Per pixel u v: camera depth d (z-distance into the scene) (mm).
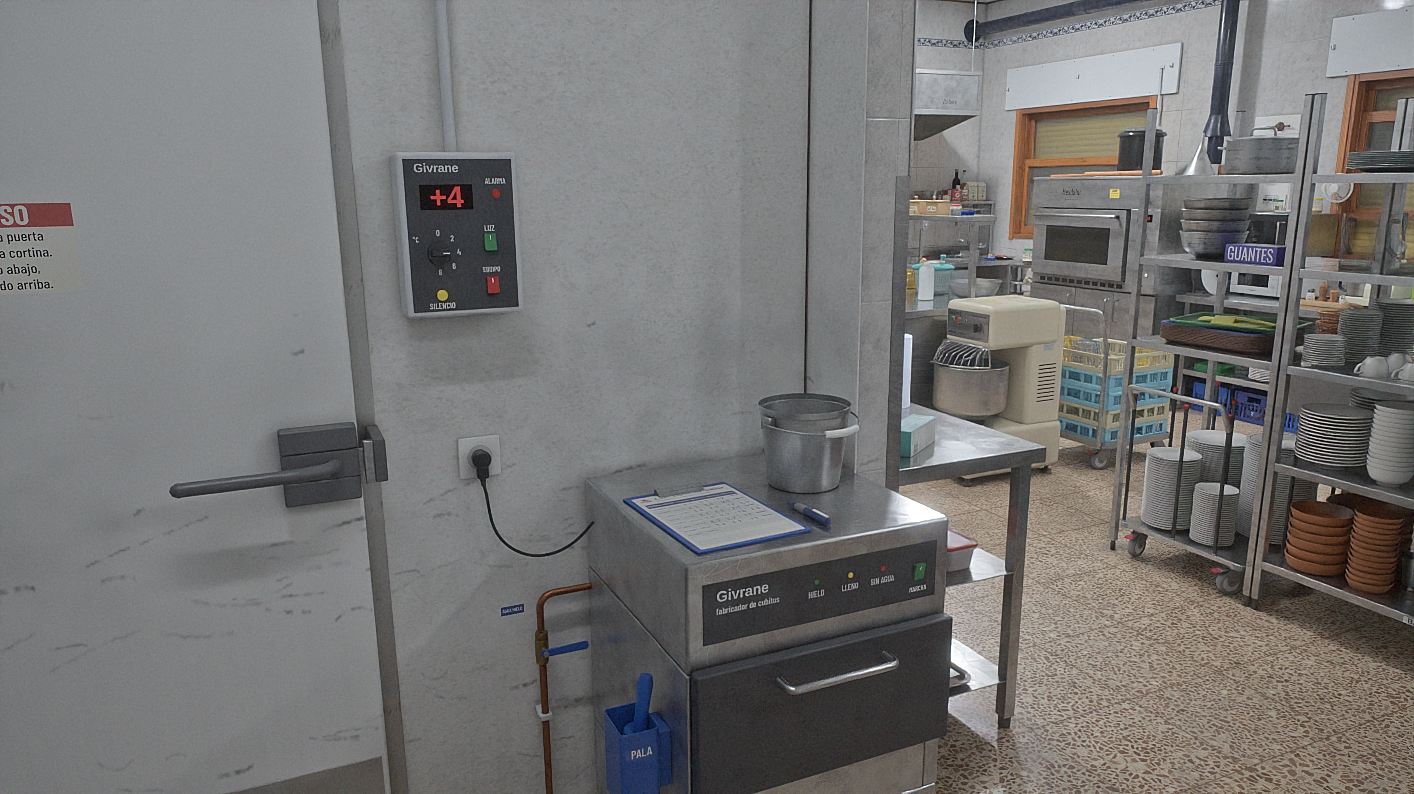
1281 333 3401
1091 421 5379
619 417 2074
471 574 2004
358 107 1737
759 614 1646
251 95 1591
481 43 1803
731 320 2140
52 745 1662
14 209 1487
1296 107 6466
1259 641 3368
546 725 2096
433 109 1791
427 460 1918
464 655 2034
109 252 1551
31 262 1510
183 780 1765
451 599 1997
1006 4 8787
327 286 1699
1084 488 5055
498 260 1811
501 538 1978
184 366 1630
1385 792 2535
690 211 2047
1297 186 3295
